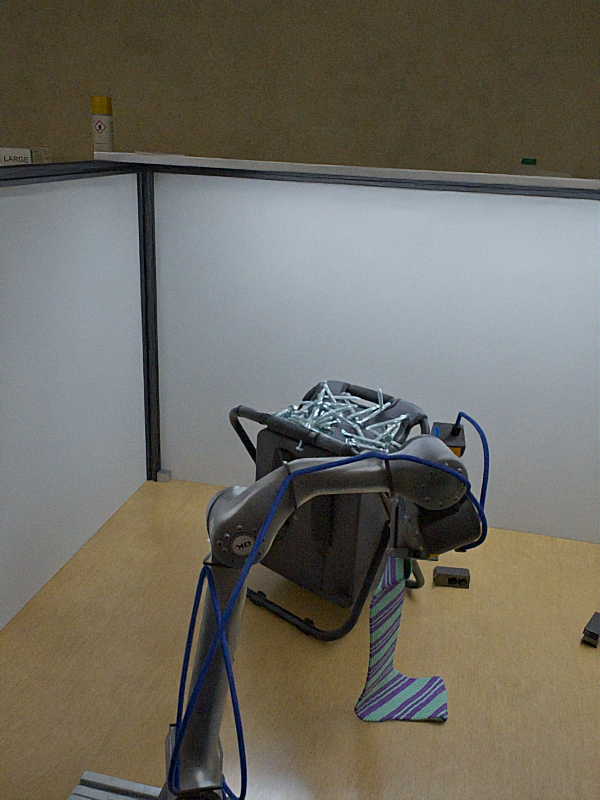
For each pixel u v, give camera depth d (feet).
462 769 3.673
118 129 8.461
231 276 5.746
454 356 5.549
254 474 6.289
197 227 5.678
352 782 3.570
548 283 5.219
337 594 4.517
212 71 7.994
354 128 7.831
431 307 5.466
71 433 5.052
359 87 7.686
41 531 4.824
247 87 7.960
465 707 4.068
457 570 5.148
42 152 7.741
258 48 7.802
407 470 2.595
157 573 5.134
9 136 8.814
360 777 3.600
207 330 5.945
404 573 3.514
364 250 5.440
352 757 3.711
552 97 7.288
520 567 5.411
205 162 4.744
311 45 7.666
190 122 8.233
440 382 5.641
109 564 5.212
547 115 7.350
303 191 5.400
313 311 5.686
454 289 5.383
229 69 7.944
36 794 3.436
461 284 5.360
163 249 5.802
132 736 3.776
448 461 2.588
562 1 7.006
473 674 4.318
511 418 5.606
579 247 5.094
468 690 4.192
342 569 4.494
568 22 7.050
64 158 8.737
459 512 2.716
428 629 4.687
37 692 4.035
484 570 5.351
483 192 5.029
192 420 6.254
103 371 5.404
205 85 8.061
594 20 6.995
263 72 7.869
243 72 7.919
